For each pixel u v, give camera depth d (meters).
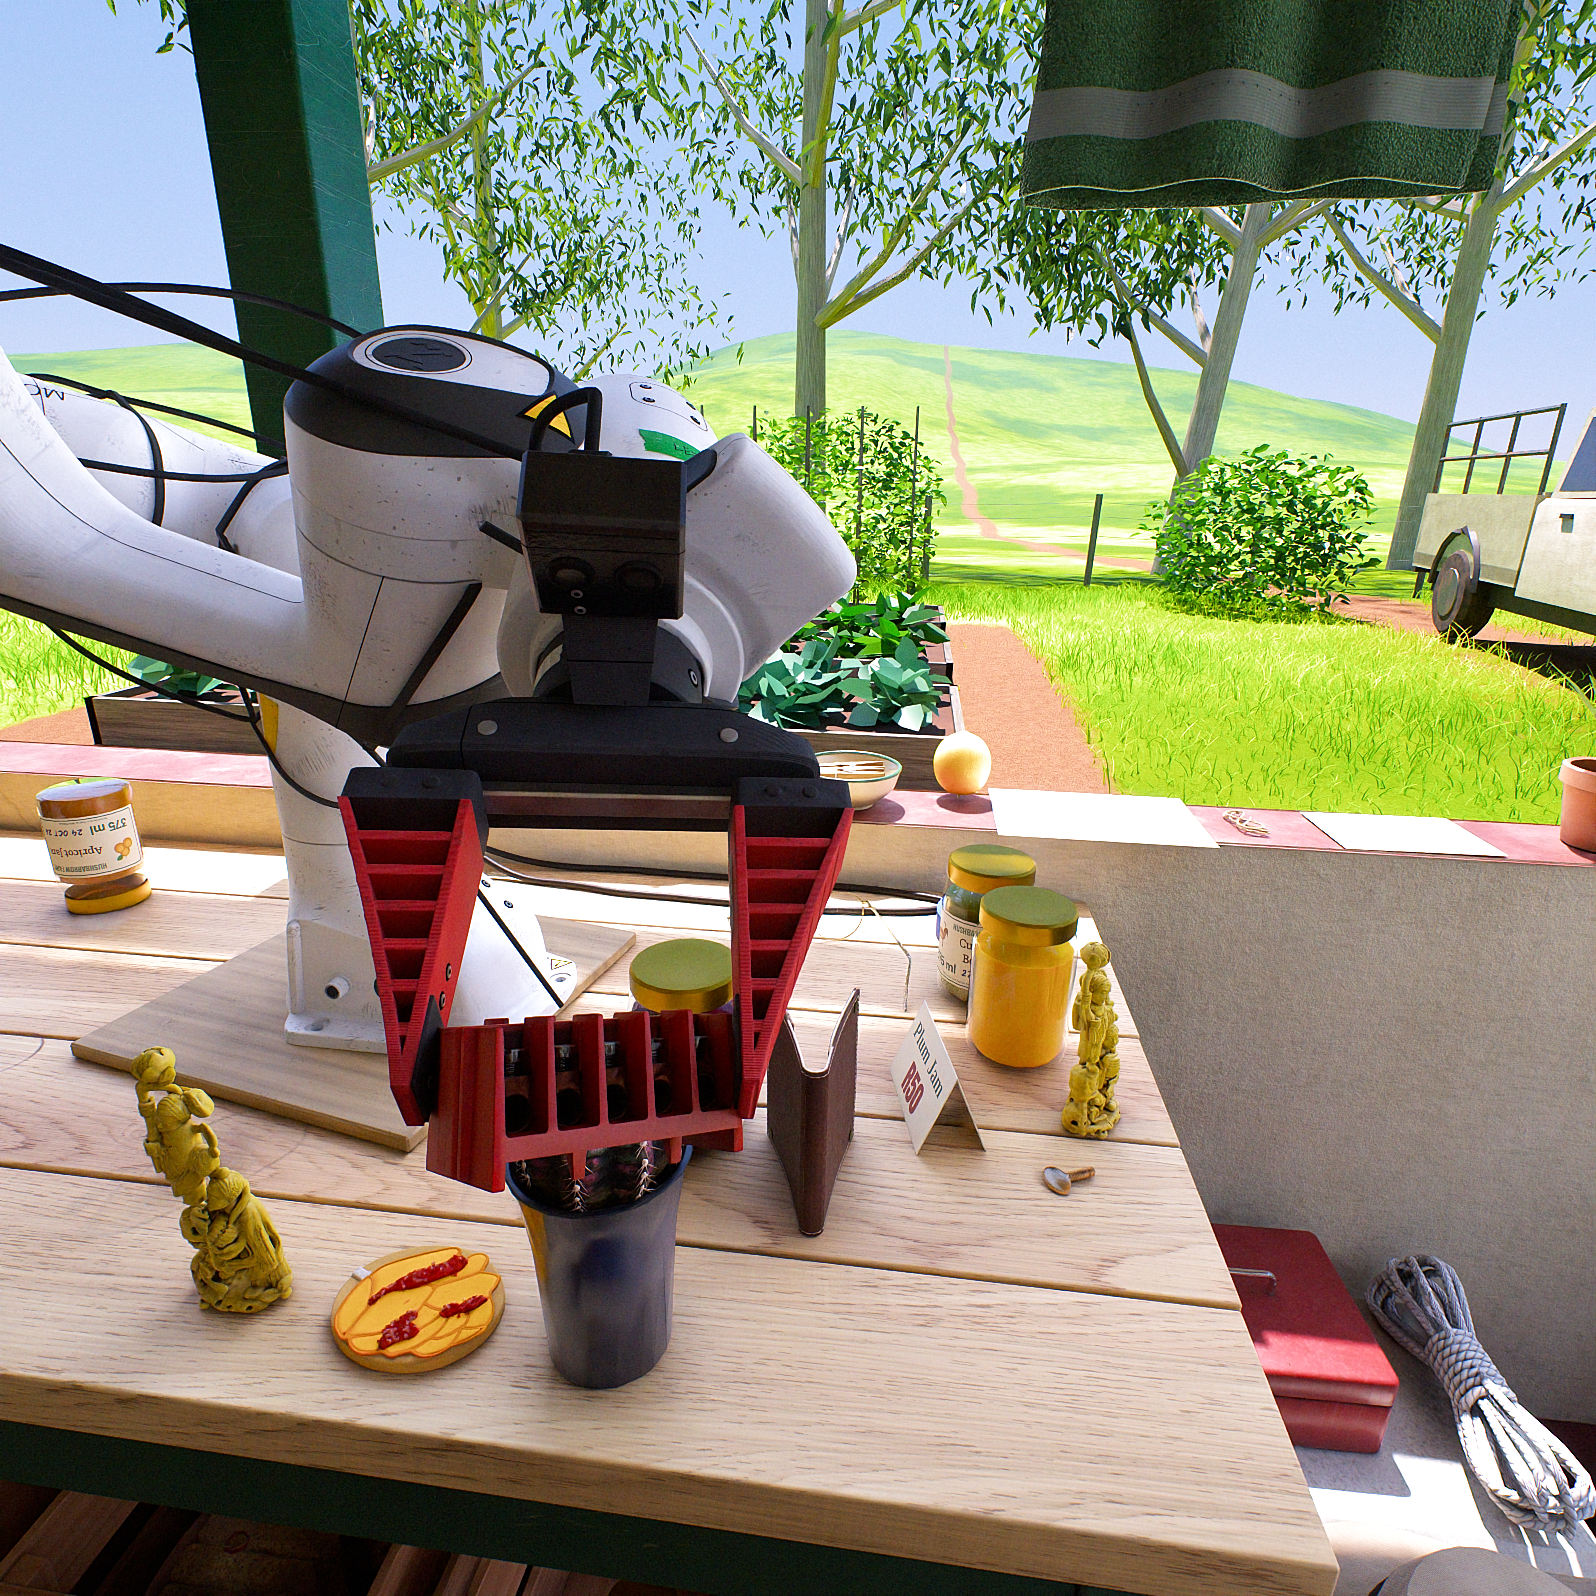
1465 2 0.708
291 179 0.832
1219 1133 1.009
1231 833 0.934
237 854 1.020
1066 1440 0.406
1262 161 0.752
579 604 0.259
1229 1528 0.372
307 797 0.630
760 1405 0.419
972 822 0.953
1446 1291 0.936
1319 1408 0.834
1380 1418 0.831
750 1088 0.215
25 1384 0.429
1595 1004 0.909
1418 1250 1.023
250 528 0.533
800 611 0.323
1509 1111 0.956
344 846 0.650
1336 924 0.917
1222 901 0.925
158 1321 0.456
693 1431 0.407
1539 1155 0.967
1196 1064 0.986
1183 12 0.737
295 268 0.856
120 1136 0.583
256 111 0.818
